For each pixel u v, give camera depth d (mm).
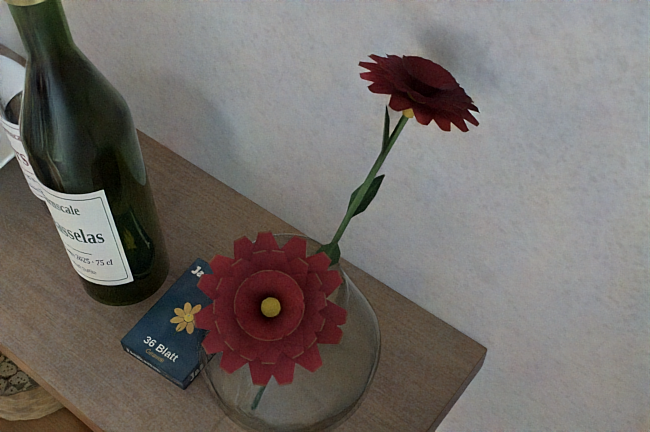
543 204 490
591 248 488
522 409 660
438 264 604
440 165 529
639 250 464
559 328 559
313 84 561
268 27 553
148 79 710
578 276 512
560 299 538
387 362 628
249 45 580
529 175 482
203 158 739
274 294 381
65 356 634
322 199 651
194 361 610
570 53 408
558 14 397
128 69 722
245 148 678
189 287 651
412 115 445
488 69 449
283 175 666
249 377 621
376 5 473
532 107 447
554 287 534
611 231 468
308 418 600
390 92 422
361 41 501
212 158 727
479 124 482
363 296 665
